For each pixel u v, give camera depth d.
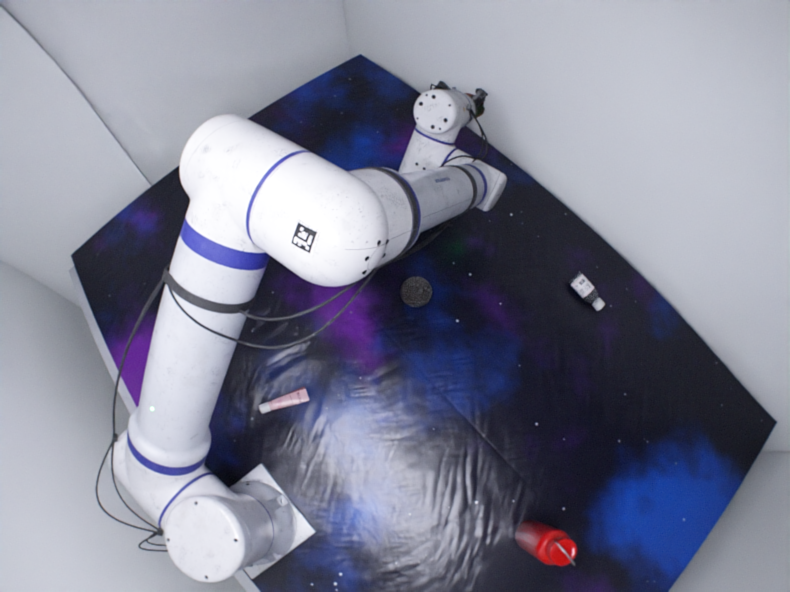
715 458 0.873
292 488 0.897
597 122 0.964
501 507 0.870
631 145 0.921
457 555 0.831
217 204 0.468
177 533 0.590
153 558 0.871
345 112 1.336
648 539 0.811
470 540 0.843
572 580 0.789
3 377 0.809
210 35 1.180
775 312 0.809
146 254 1.147
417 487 0.895
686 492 0.847
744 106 0.615
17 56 0.795
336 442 0.939
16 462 0.692
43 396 0.912
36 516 0.652
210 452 0.929
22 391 0.842
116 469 0.649
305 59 1.552
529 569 0.808
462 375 0.993
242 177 0.445
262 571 0.805
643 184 0.968
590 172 1.105
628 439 0.913
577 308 1.050
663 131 0.812
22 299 1.089
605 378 0.976
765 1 0.512
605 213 1.160
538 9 0.850
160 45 1.078
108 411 1.216
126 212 1.214
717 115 0.671
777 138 0.601
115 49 0.981
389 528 0.860
